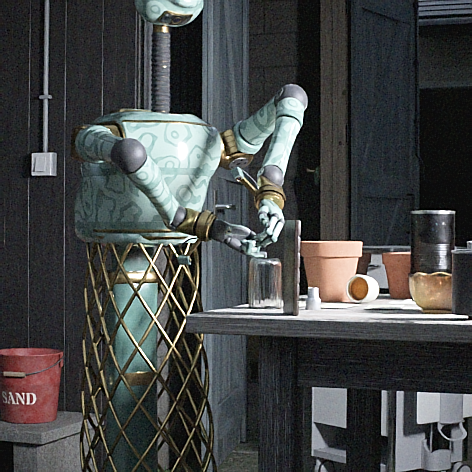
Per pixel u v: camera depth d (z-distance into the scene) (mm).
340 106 6819
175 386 4574
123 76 4332
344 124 6811
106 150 2381
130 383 2752
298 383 2159
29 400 4095
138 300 2762
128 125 2564
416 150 7456
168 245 2654
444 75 9004
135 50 4313
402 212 7318
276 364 2159
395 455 3999
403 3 7326
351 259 2533
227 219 4579
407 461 4041
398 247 4116
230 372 4775
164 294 2876
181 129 2595
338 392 4210
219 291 4510
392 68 7191
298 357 2159
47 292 4456
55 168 4427
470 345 2041
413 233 2565
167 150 2570
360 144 6824
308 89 7675
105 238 2666
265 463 2168
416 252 2555
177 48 4581
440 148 13473
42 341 4466
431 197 13505
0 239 4533
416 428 4065
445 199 13445
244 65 5041
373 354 2106
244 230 2479
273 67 7763
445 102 13447
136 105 4319
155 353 2794
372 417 2717
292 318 2077
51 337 4451
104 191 2630
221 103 4536
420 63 9073
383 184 7086
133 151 2324
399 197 7278
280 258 7754
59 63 4432
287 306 2163
